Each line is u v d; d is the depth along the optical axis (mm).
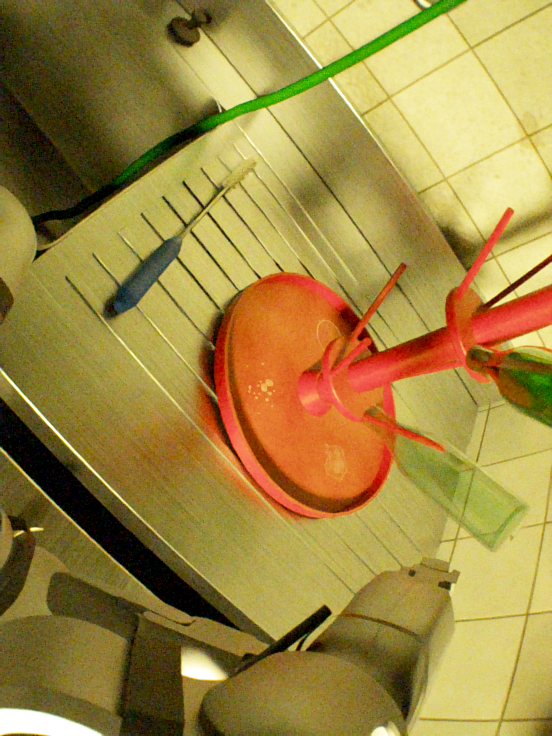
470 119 786
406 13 724
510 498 850
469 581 774
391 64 783
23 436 1151
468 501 911
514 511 822
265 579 614
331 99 838
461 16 694
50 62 870
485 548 805
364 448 789
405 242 940
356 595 195
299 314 777
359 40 779
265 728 103
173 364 622
